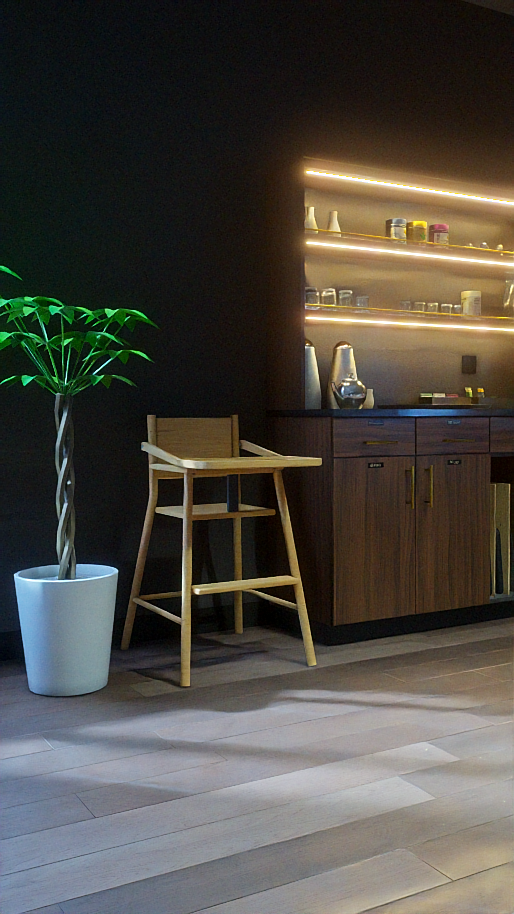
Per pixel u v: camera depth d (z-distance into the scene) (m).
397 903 1.626
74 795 2.102
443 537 3.644
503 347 4.425
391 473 3.501
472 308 4.022
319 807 2.029
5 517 3.268
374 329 4.035
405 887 1.681
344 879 1.712
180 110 3.547
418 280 4.148
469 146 4.287
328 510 3.403
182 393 3.597
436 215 4.186
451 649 3.407
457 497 3.672
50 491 3.347
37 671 2.857
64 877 1.725
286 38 3.771
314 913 1.595
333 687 2.934
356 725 2.572
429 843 1.855
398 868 1.752
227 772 2.233
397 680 3.008
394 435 3.501
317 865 1.766
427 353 4.190
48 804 2.053
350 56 3.933
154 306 3.524
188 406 3.612
